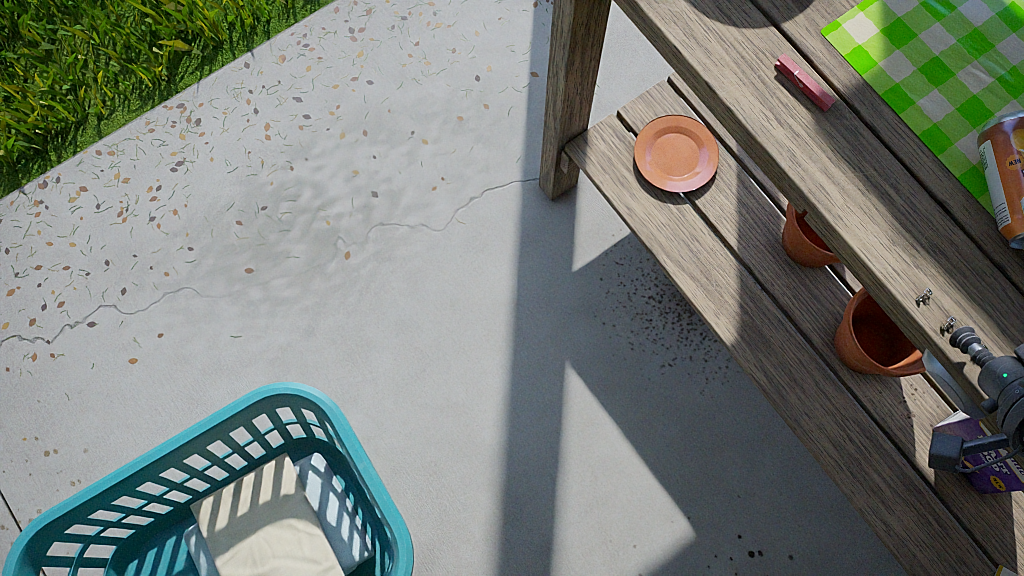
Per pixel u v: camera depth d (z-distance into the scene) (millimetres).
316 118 1815
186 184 1771
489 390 1652
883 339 1418
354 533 1524
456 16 1886
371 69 1848
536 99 1829
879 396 1399
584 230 1745
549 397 1648
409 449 1619
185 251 1730
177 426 1630
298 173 1779
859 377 1408
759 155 884
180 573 1550
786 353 1419
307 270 1719
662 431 1631
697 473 1609
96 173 1777
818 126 874
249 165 1783
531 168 1784
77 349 1672
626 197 1497
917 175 860
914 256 835
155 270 1718
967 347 778
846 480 1361
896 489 1357
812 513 1589
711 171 1497
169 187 1769
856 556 1567
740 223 1484
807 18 910
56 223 1746
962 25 906
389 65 1851
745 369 1417
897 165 862
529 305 1700
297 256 1727
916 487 1358
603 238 1741
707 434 1629
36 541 1332
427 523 1581
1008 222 800
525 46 1866
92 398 1645
